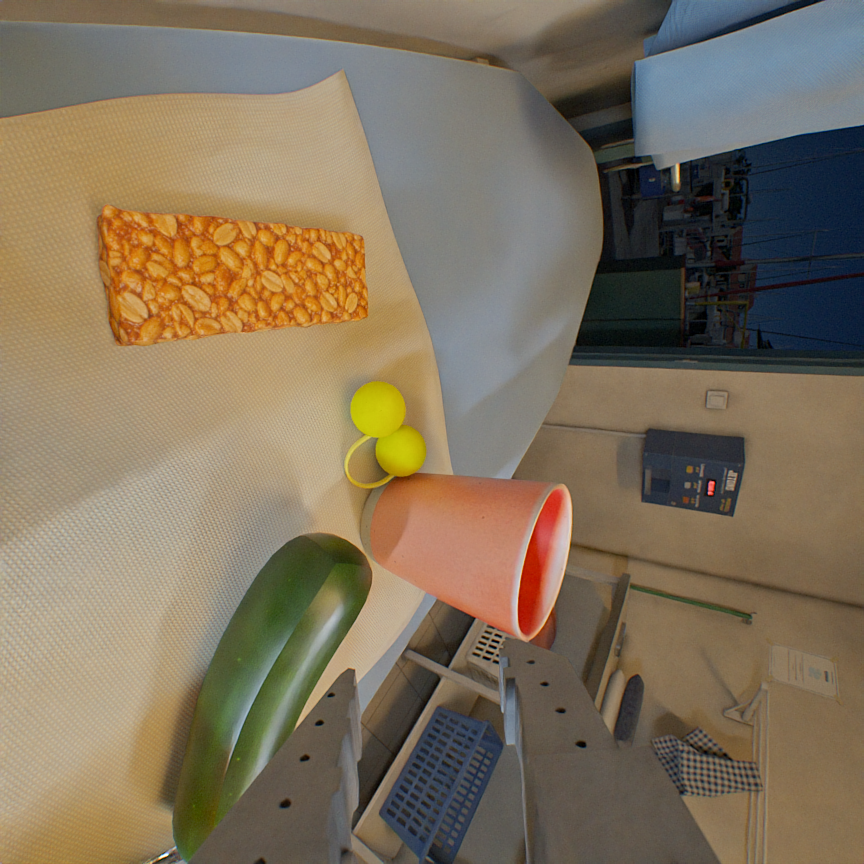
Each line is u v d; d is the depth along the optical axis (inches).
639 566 93.66
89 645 4.76
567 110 41.02
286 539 7.53
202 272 5.23
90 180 4.34
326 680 8.61
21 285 3.93
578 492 94.26
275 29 7.60
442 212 10.75
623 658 77.05
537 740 2.47
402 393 10.03
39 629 4.28
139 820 5.27
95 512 4.81
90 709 4.76
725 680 66.88
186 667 5.94
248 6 6.44
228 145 5.75
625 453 80.97
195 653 6.07
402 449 8.70
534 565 9.14
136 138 4.69
